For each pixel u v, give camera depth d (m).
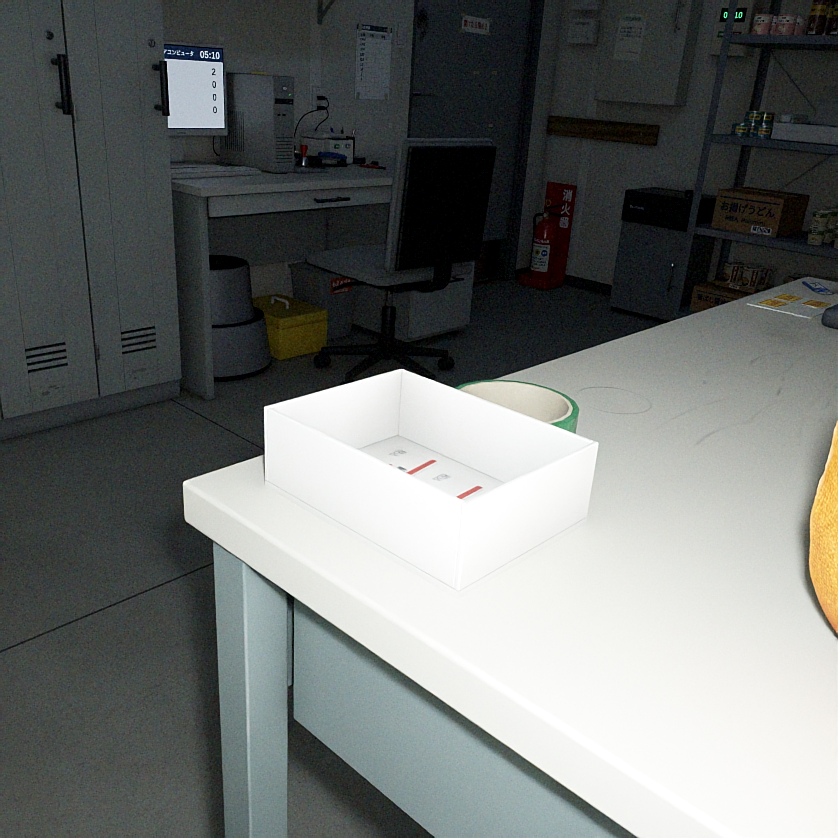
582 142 4.555
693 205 3.751
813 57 3.666
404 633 0.368
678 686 0.340
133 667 1.580
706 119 4.057
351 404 0.508
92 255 2.468
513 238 4.806
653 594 0.401
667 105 4.175
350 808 1.307
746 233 3.673
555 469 0.417
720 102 3.991
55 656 1.596
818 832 0.276
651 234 4.085
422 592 0.391
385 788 0.475
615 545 0.442
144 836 1.238
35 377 2.458
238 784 0.537
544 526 0.427
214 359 2.995
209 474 0.490
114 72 2.347
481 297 4.447
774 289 1.063
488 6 4.122
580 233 4.703
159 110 2.454
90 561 1.903
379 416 0.531
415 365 3.050
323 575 0.403
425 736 0.436
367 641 0.390
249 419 2.723
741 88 3.908
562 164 4.676
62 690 1.511
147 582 1.840
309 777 1.360
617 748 0.306
